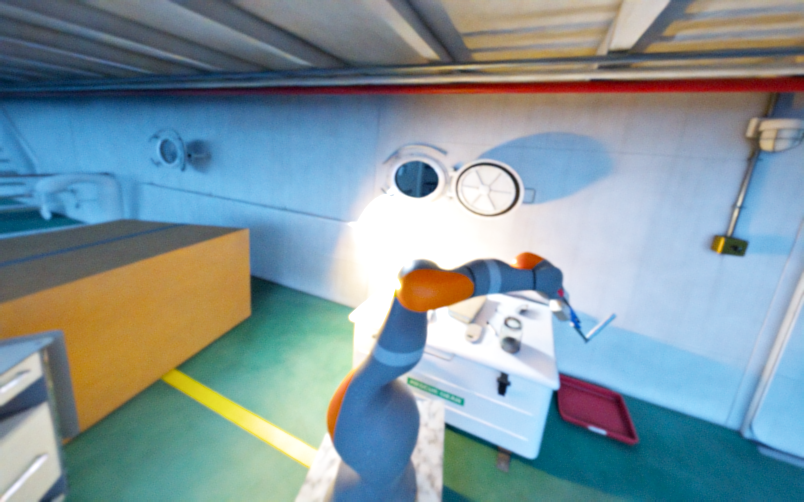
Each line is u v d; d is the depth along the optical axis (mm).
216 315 1413
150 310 1104
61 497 725
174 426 985
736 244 1016
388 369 505
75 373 907
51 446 692
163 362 1182
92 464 855
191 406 1063
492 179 1231
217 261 1375
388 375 505
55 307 841
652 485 916
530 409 903
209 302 1362
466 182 1323
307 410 1082
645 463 983
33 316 799
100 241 1203
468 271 603
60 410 758
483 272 623
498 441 963
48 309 827
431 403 817
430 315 1163
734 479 953
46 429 678
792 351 1007
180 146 2041
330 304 1823
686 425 1144
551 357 967
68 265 975
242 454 914
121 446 910
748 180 1007
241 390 1147
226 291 1454
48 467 687
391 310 582
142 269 1057
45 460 679
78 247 1124
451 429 1051
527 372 890
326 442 687
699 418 1182
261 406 1084
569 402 1209
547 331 1115
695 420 1171
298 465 895
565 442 1035
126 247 1164
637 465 974
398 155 1532
